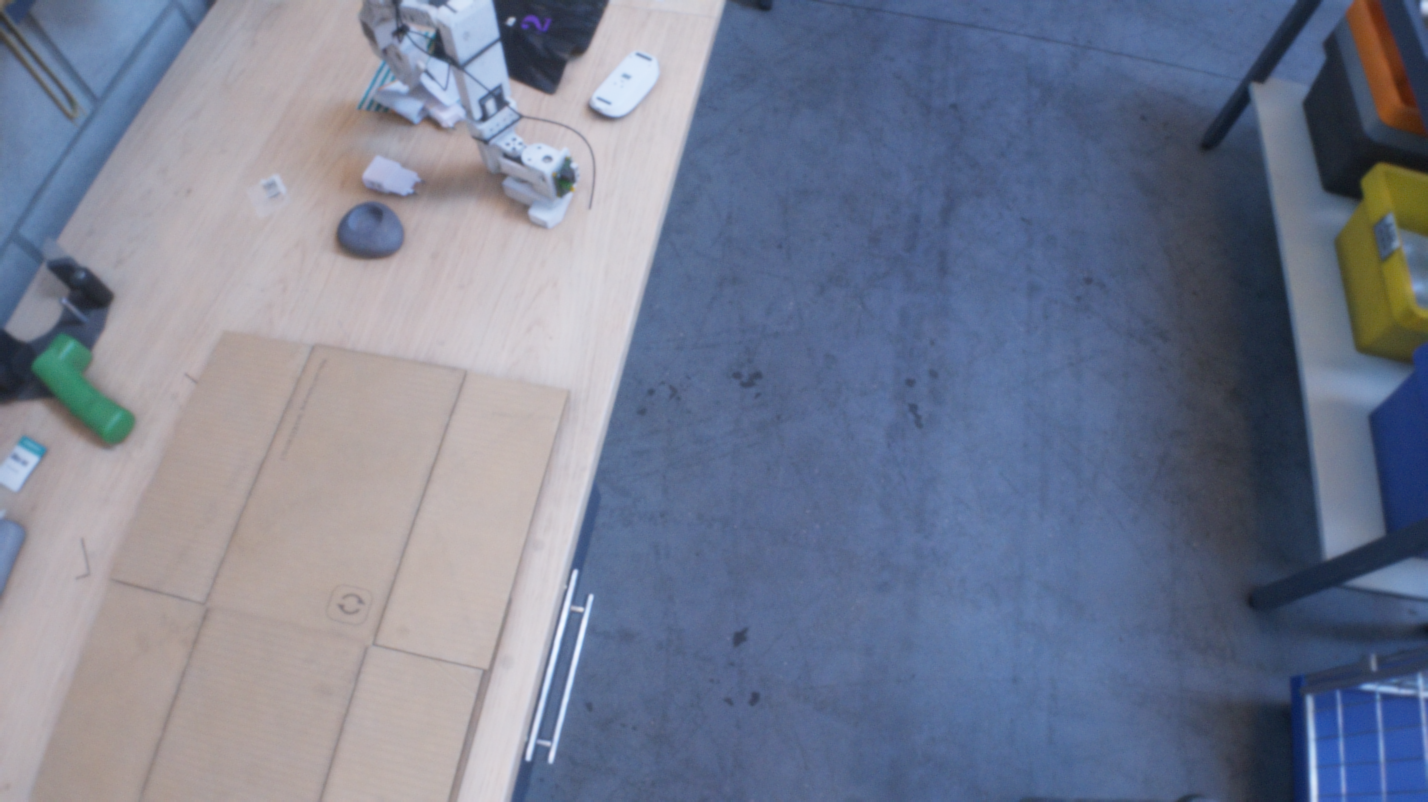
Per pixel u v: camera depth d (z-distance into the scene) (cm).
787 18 241.0
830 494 177.5
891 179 214.9
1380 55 160.4
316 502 79.6
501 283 92.5
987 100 228.5
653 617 165.7
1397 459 146.3
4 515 79.6
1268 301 201.8
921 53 236.0
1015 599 168.4
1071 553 172.8
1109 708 159.2
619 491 177.0
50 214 100.3
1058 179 216.6
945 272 202.7
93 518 79.8
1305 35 248.2
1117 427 185.6
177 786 68.4
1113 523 175.8
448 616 75.3
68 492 80.9
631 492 176.9
